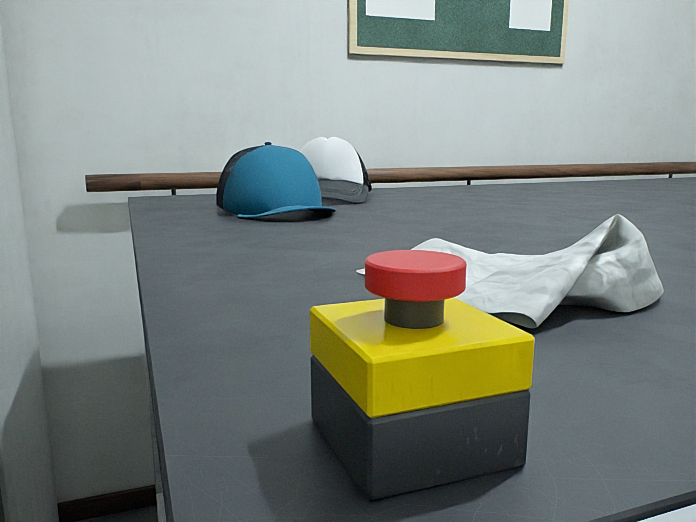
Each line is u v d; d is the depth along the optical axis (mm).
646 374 317
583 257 406
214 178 1476
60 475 1575
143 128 1475
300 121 1608
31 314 1422
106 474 1617
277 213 879
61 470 1573
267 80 1556
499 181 1863
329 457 236
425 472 212
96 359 1547
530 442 247
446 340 213
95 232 1485
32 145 1399
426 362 203
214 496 210
